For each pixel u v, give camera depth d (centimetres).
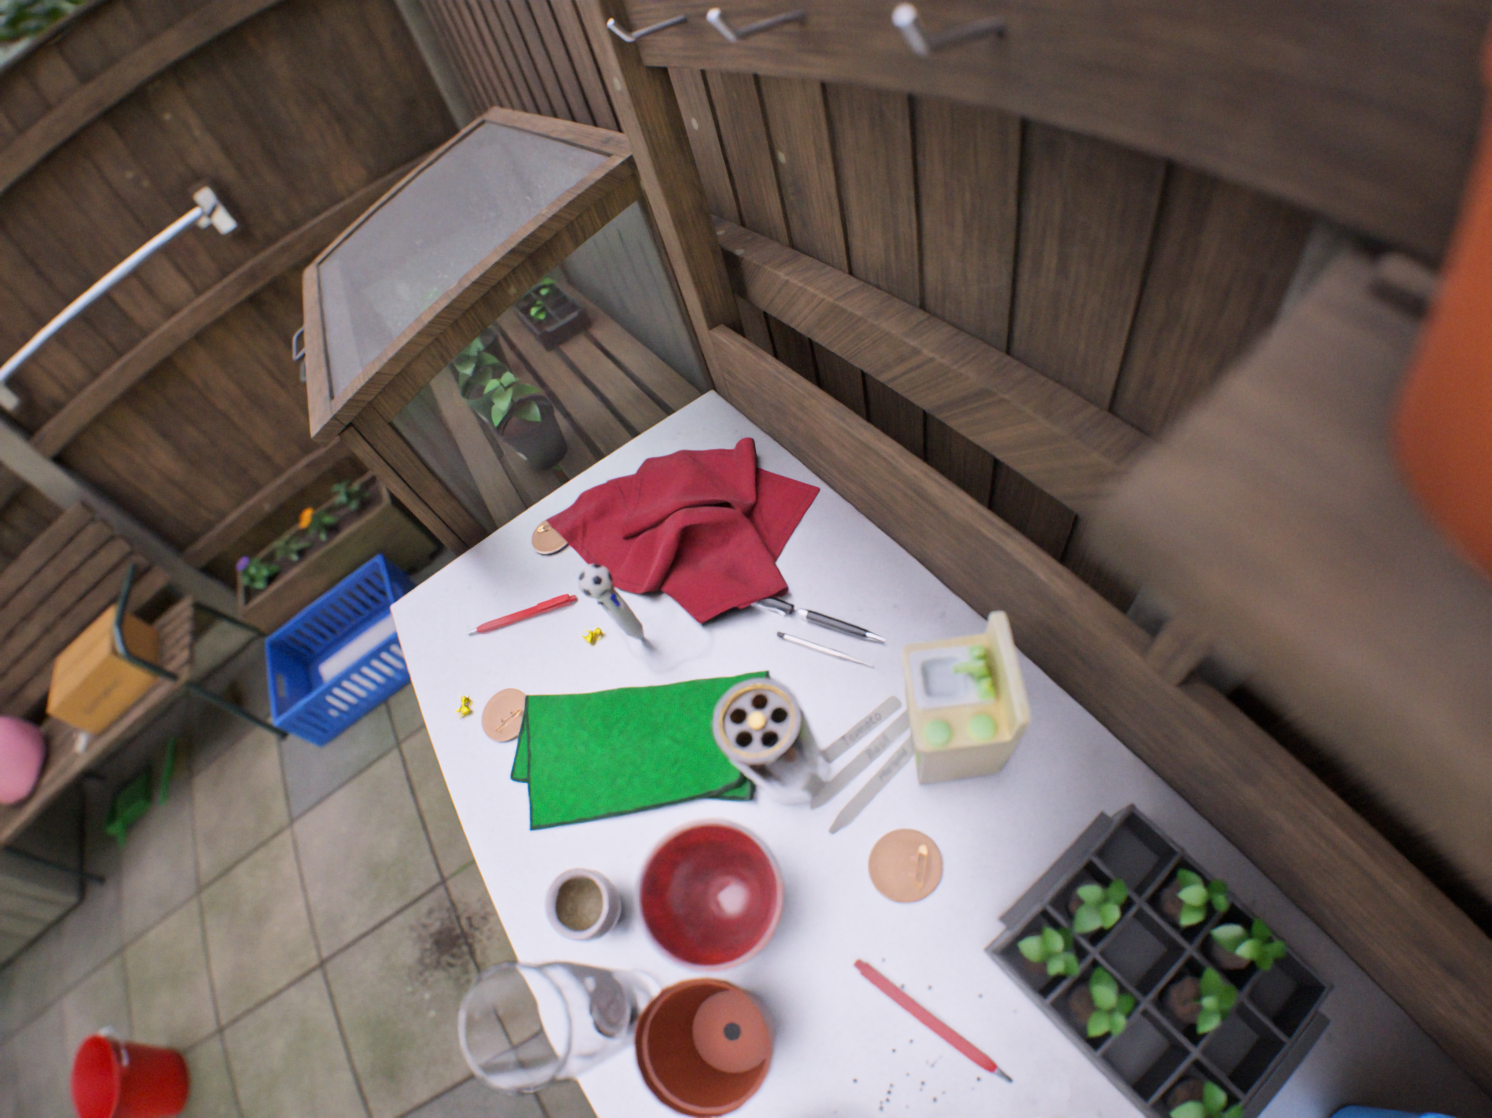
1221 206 25.4
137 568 139.9
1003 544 44.3
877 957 39.9
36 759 122.8
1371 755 9.1
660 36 40.5
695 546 64.5
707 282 64.0
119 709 130.6
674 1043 36.0
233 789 158.3
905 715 50.3
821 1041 37.1
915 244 46.9
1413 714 8.3
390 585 167.6
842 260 56.8
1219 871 37.4
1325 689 9.5
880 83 28.3
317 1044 110.2
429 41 123.4
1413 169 12.3
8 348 100.8
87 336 114.3
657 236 66.7
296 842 144.1
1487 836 7.2
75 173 92.4
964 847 43.2
